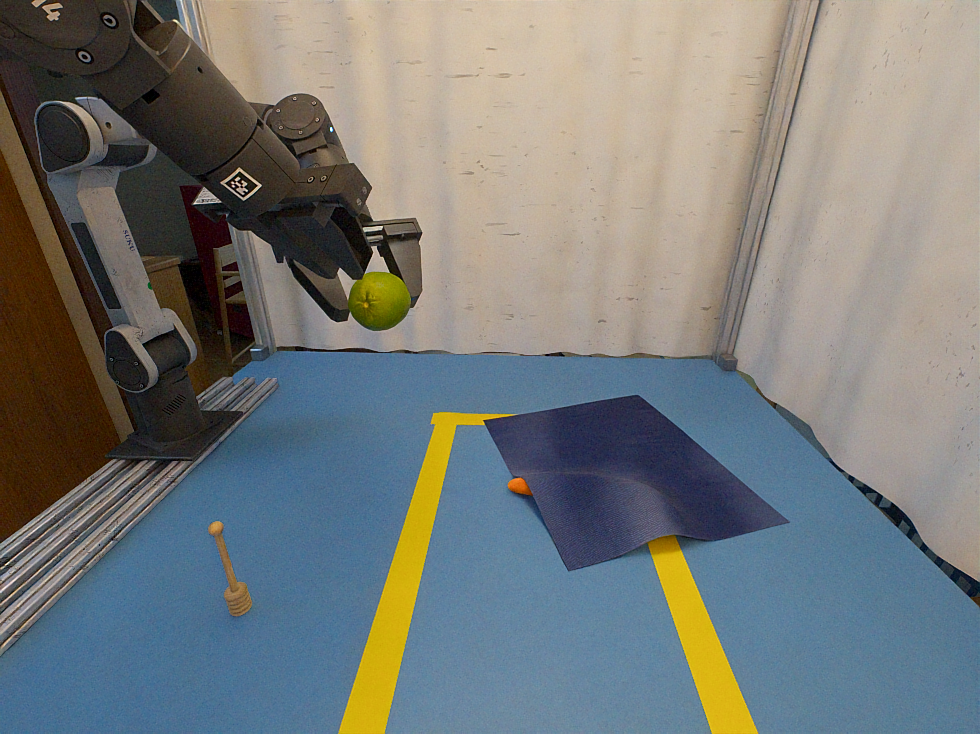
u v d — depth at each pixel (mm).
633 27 774
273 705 369
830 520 560
